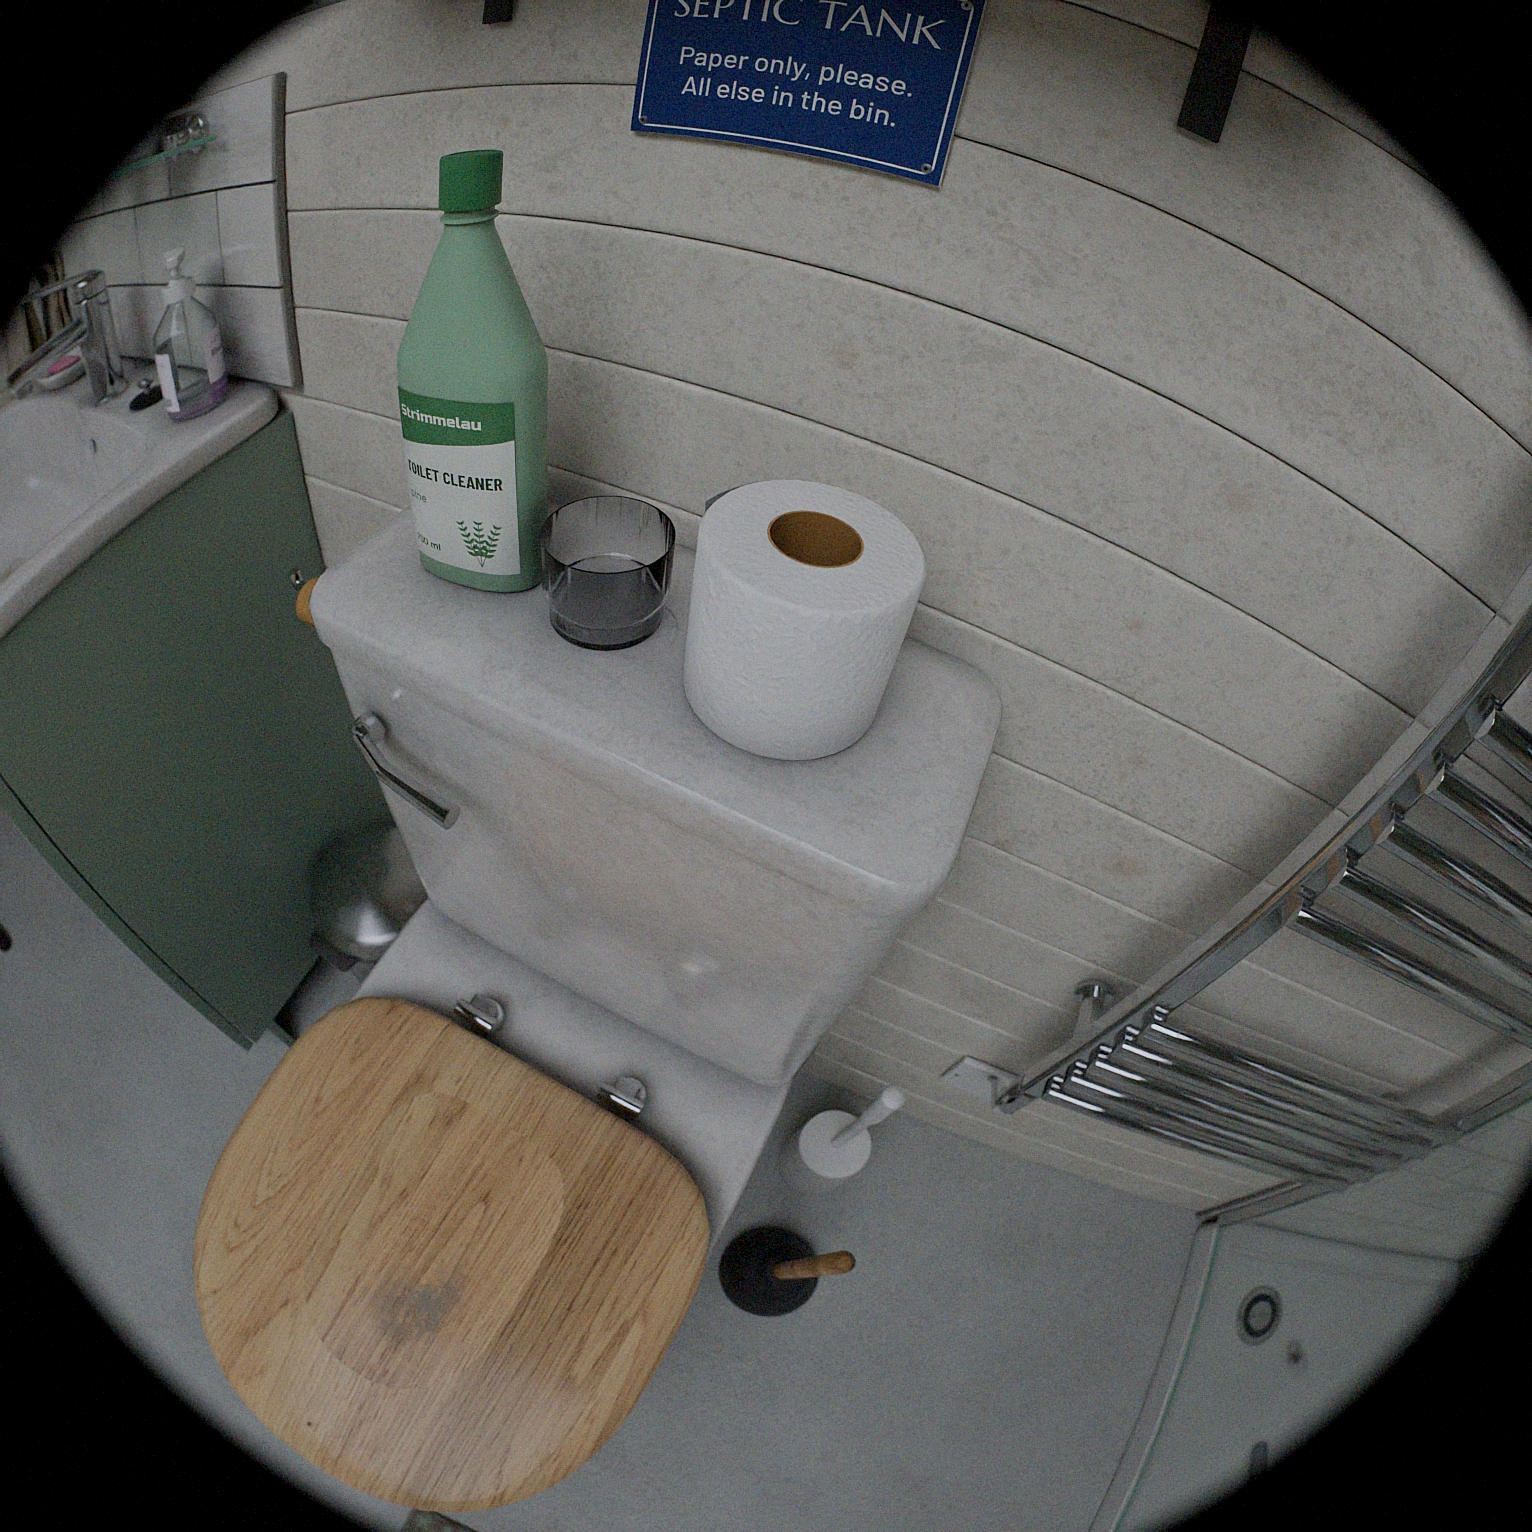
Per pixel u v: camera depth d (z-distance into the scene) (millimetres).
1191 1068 533
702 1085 667
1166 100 213
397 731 475
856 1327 845
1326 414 279
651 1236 530
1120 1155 910
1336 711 381
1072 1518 625
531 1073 604
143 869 589
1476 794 270
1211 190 235
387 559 446
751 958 477
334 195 396
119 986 920
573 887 516
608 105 309
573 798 430
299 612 620
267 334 498
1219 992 596
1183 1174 890
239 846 735
